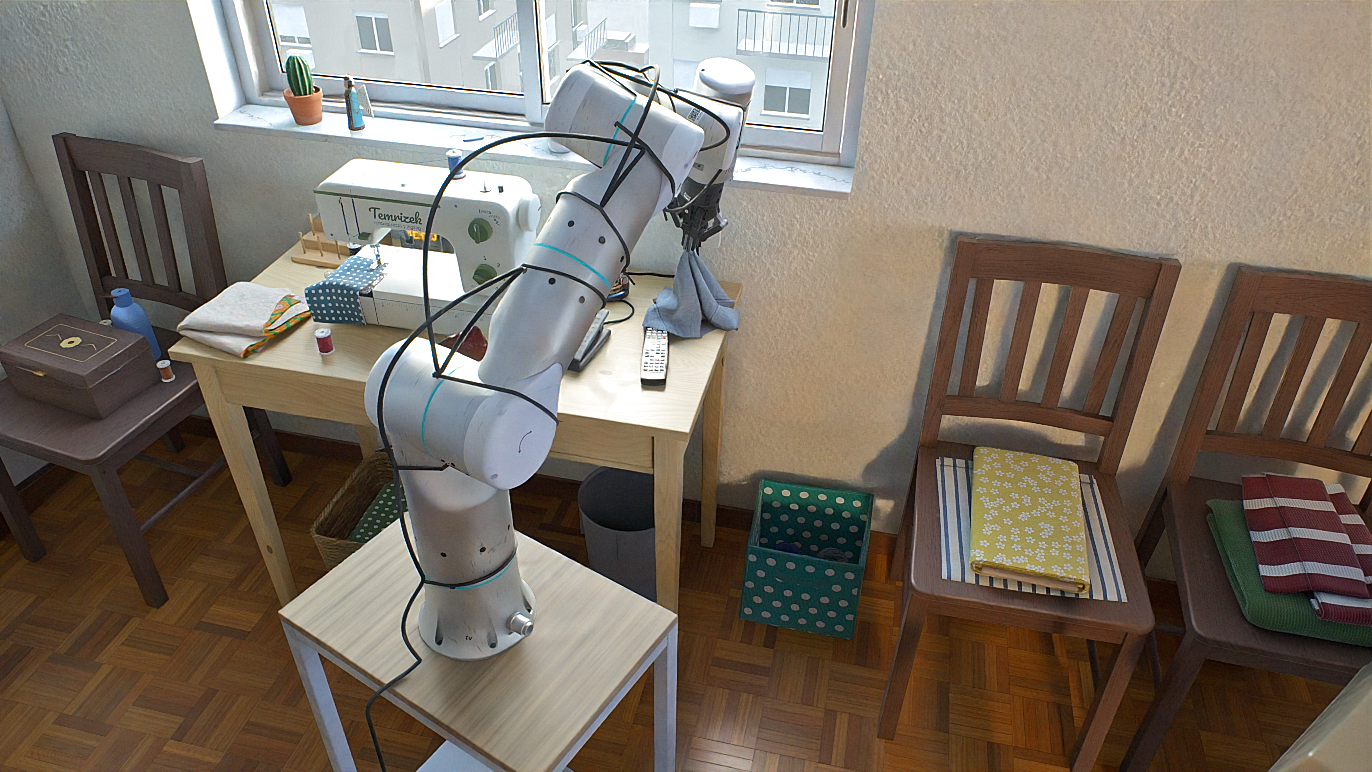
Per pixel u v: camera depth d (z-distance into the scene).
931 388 1.963
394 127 2.080
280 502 2.508
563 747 1.152
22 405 2.086
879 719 1.971
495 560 1.196
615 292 1.929
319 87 2.080
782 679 2.088
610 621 1.310
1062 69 1.664
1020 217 1.833
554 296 1.057
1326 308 1.744
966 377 1.962
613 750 1.939
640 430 1.625
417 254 1.908
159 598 2.204
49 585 2.259
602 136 1.130
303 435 2.625
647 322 1.830
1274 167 1.678
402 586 1.353
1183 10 1.570
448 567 1.175
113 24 2.030
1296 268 1.771
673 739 1.483
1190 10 1.568
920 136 1.787
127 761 1.893
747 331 2.120
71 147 2.143
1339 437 1.948
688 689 2.062
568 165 1.956
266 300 1.854
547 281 1.059
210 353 1.765
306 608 1.317
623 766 1.910
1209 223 1.760
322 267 2.035
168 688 2.034
